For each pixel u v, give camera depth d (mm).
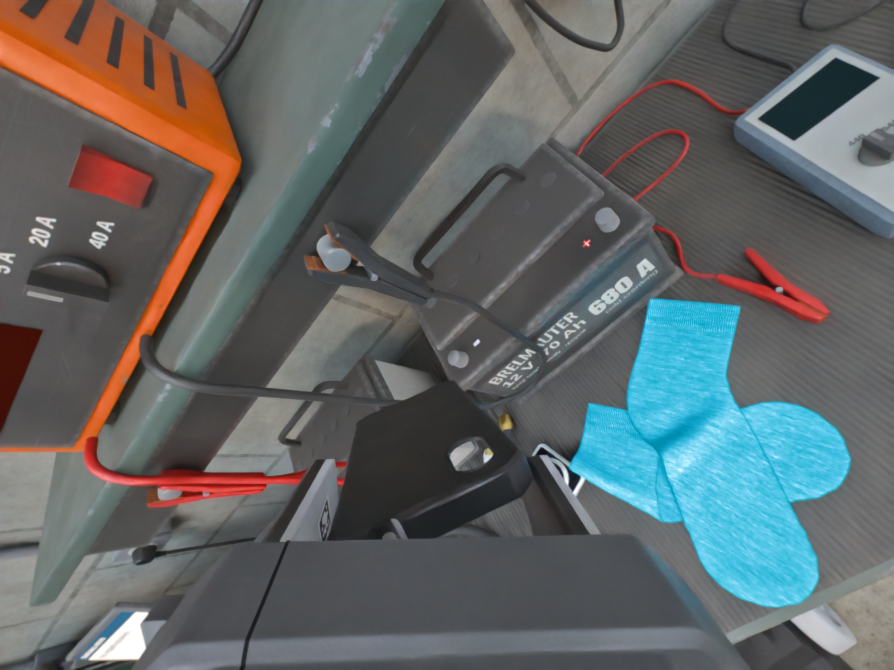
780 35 479
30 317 239
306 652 65
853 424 367
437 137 241
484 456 588
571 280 404
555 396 558
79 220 216
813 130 402
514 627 68
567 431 536
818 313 387
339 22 215
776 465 392
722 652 69
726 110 488
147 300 263
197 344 261
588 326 490
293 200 221
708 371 445
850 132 384
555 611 71
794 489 380
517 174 447
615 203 392
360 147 225
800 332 405
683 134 519
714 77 516
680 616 70
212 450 359
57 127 187
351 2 210
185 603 80
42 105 180
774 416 400
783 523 380
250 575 78
